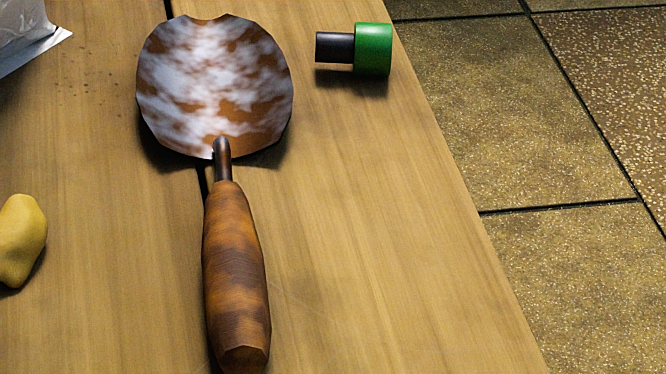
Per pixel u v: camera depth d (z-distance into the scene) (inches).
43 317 23.19
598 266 79.04
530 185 85.04
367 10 32.36
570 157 87.76
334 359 22.80
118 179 26.44
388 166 27.33
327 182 26.77
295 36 31.19
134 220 25.45
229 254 23.17
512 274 77.98
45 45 30.19
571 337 74.02
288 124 28.31
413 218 26.01
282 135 27.09
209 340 22.99
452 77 94.70
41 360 22.36
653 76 96.40
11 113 28.02
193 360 22.58
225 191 24.73
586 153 88.24
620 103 93.28
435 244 25.42
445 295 24.28
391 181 26.93
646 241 81.20
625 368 72.33
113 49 30.26
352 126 28.39
